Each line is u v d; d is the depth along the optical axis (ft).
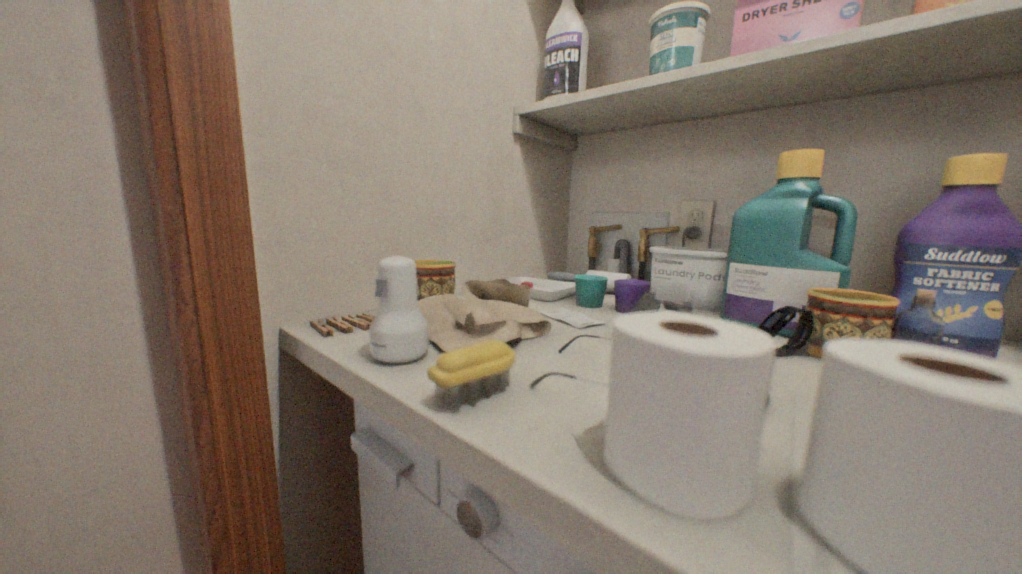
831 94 2.239
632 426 0.755
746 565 0.604
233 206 1.405
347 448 2.183
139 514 1.508
